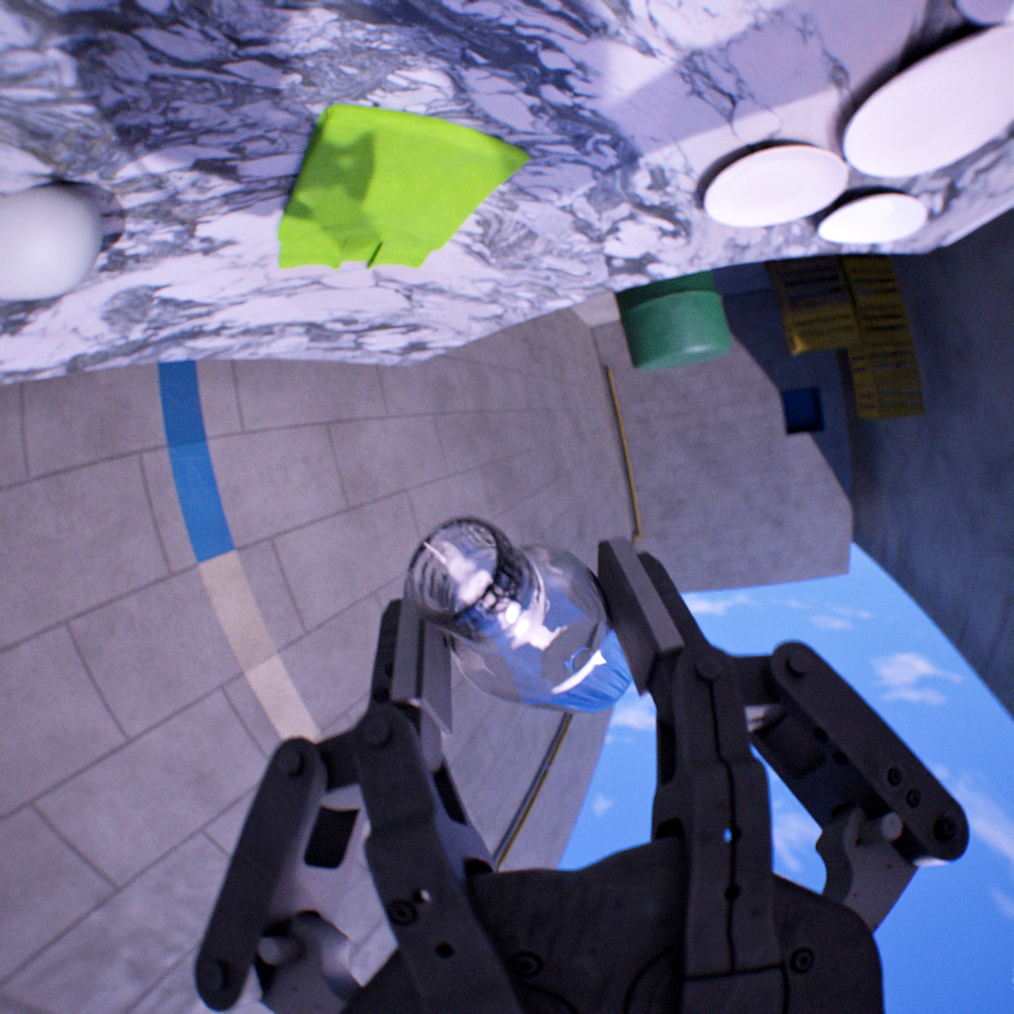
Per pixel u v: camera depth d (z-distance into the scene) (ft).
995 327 2.287
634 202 1.081
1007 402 2.495
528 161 0.800
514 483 4.942
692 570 13.263
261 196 0.611
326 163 0.571
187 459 1.450
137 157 0.247
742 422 11.202
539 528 5.516
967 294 2.749
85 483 0.916
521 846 3.660
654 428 12.630
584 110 0.583
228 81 0.220
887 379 5.449
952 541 5.047
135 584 1.117
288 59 0.239
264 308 1.217
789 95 0.365
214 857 0.911
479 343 4.557
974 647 3.580
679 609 0.242
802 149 0.537
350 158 0.593
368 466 2.673
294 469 2.083
